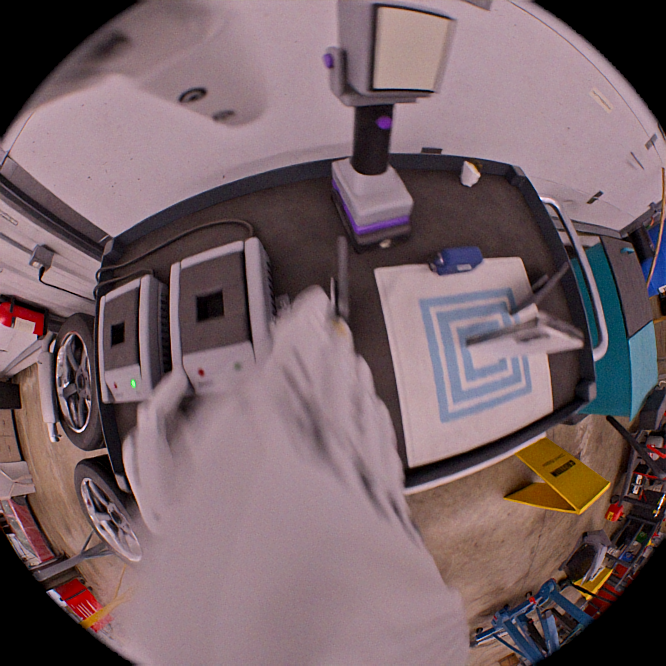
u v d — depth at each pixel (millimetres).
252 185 338
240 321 255
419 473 277
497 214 336
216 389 267
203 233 344
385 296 317
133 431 297
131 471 71
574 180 498
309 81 283
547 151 407
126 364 253
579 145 310
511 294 313
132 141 265
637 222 575
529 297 274
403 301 315
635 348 345
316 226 337
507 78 206
